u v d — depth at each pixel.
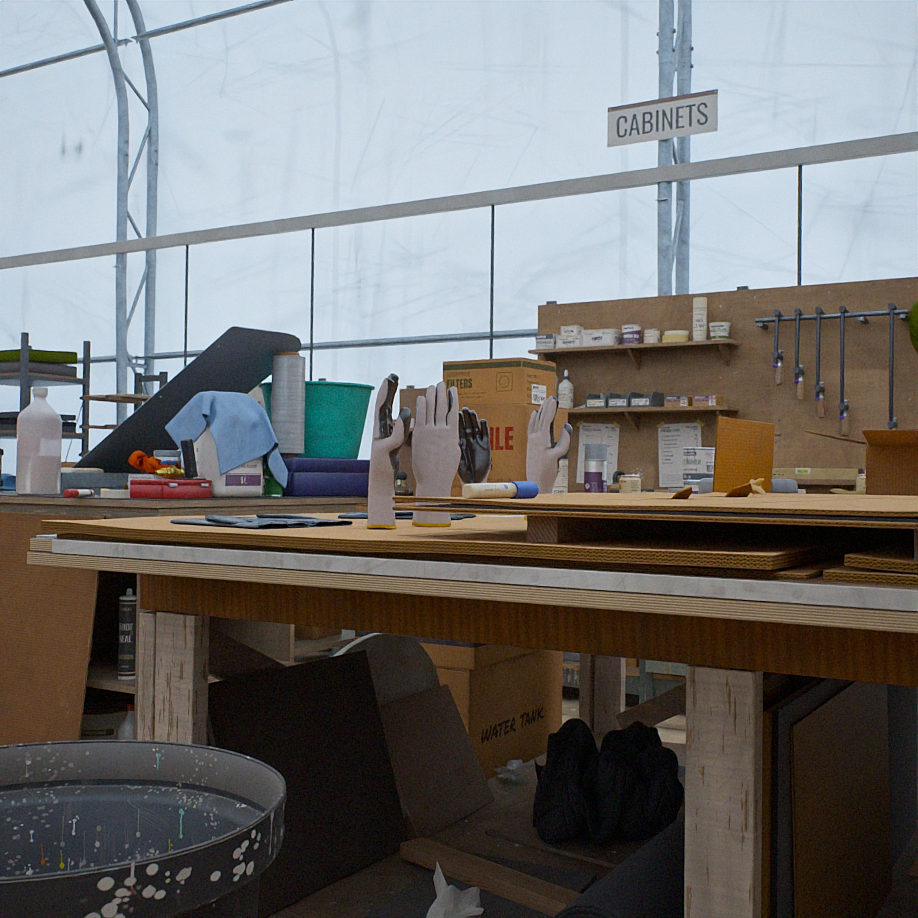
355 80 6.790
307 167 6.968
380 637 2.516
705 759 1.413
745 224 5.539
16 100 8.342
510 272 6.213
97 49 7.587
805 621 1.142
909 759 2.451
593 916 1.621
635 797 2.378
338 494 3.401
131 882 1.049
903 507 1.338
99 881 1.032
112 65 7.298
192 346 7.430
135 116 7.747
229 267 7.278
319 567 1.461
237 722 2.060
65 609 2.845
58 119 8.148
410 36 6.577
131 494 2.809
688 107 5.331
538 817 2.353
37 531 2.942
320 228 6.903
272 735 2.127
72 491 2.840
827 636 1.342
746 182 5.541
